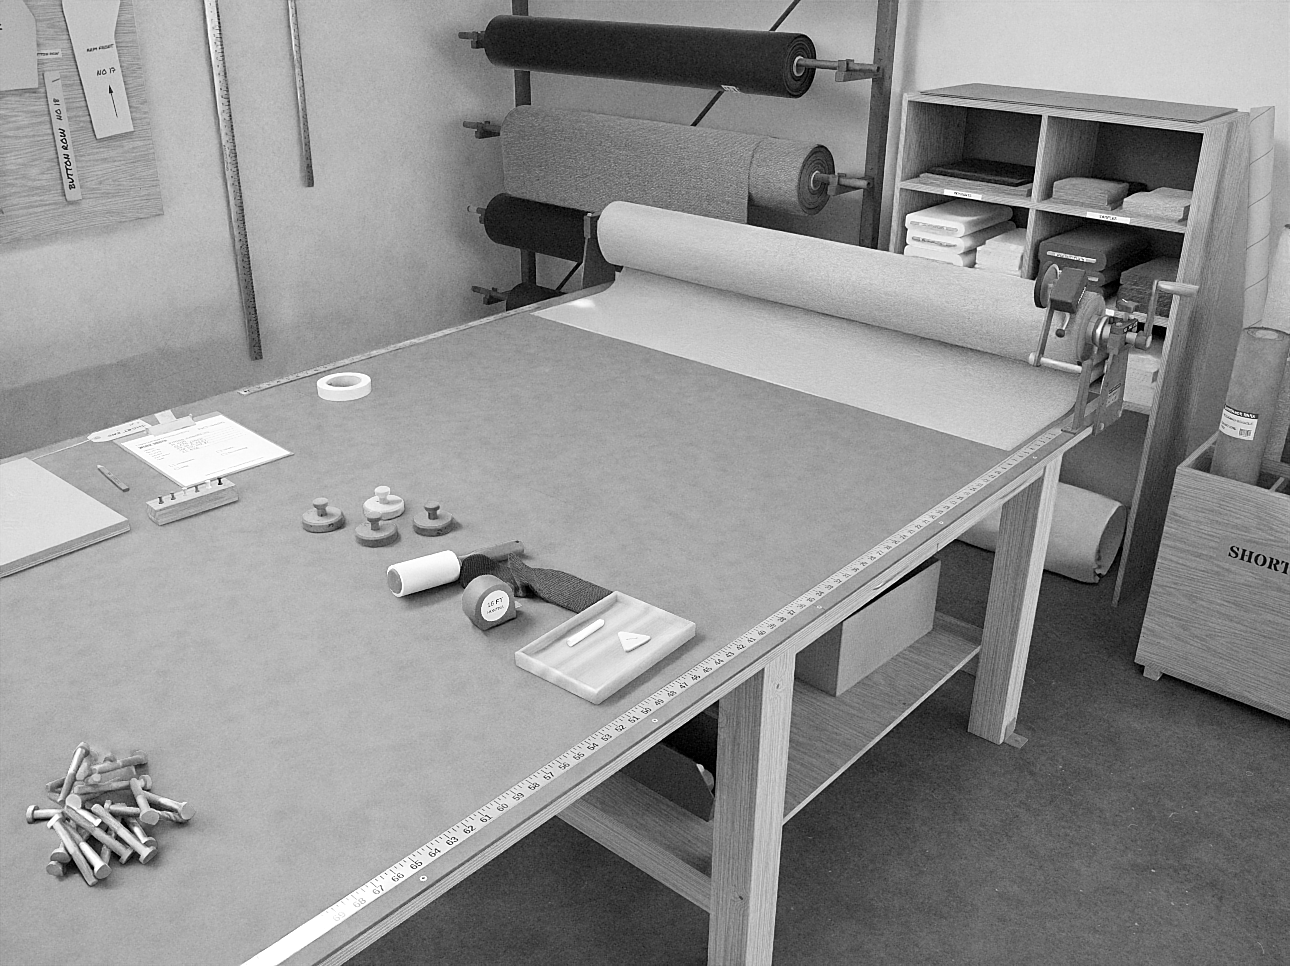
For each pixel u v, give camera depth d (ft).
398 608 5.765
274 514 6.691
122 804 4.310
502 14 16.123
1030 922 7.792
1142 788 9.043
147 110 12.694
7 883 4.042
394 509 6.641
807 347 9.487
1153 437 10.788
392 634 5.550
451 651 5.422
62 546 6.214
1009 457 7.507
